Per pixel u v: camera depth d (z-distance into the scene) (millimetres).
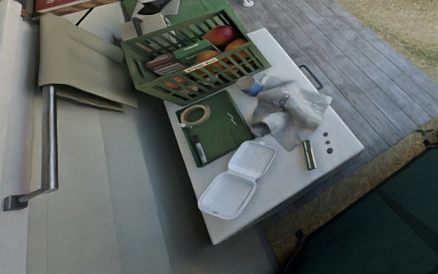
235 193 786
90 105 797
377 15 2582
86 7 864
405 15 2592
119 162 755
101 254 541
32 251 445
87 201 591
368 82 1999
